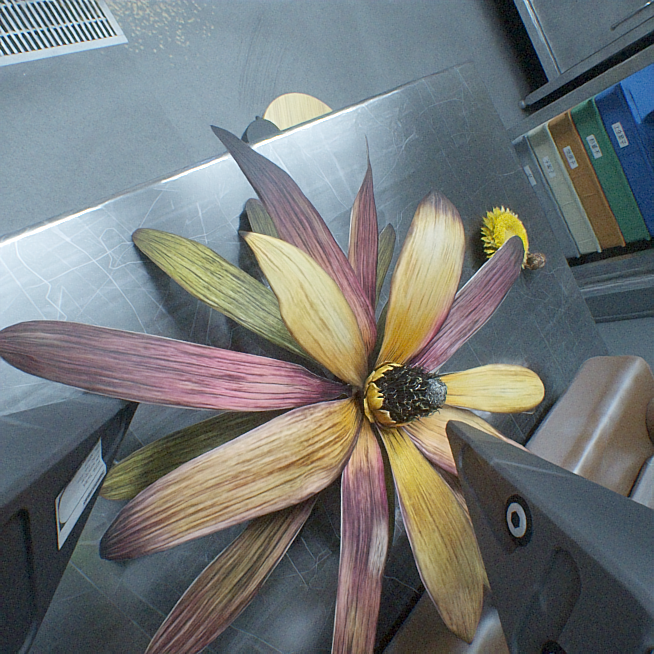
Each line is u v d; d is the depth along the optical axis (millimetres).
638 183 1236
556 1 1512
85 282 130
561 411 209
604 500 71
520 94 1765
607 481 182
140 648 124
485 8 1719
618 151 1231
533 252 256
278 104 811
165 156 956
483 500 85
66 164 849
